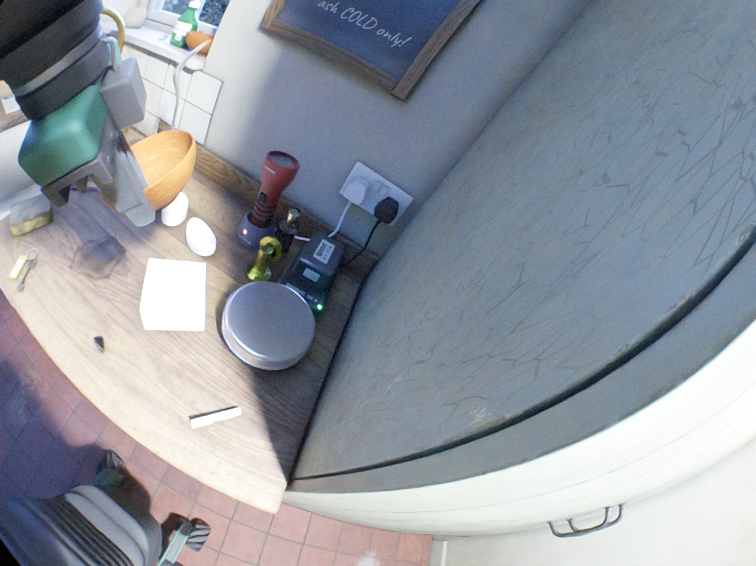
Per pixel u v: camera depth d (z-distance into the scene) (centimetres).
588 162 13.5
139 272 33.0
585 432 6.7
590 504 19.9
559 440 7.4
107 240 31.0
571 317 10.0
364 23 35.8
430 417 14.7
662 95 8.4
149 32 39.3
